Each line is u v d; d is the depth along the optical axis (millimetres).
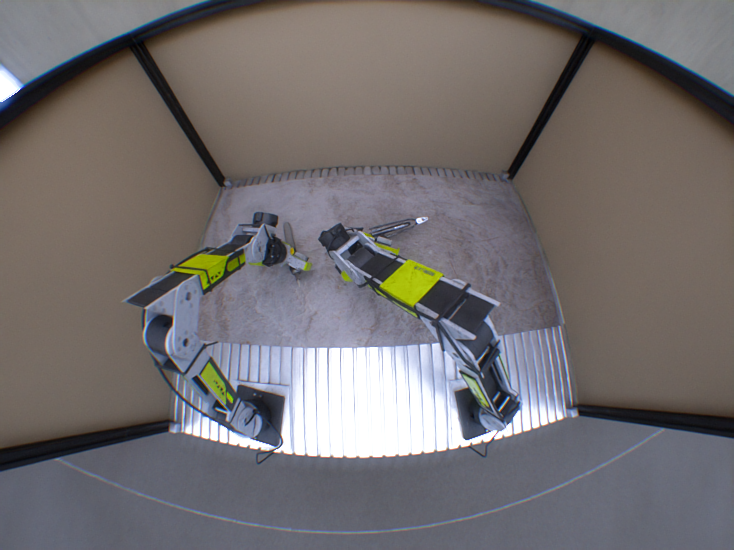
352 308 634
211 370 293
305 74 499
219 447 1085
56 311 230
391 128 701
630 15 273
